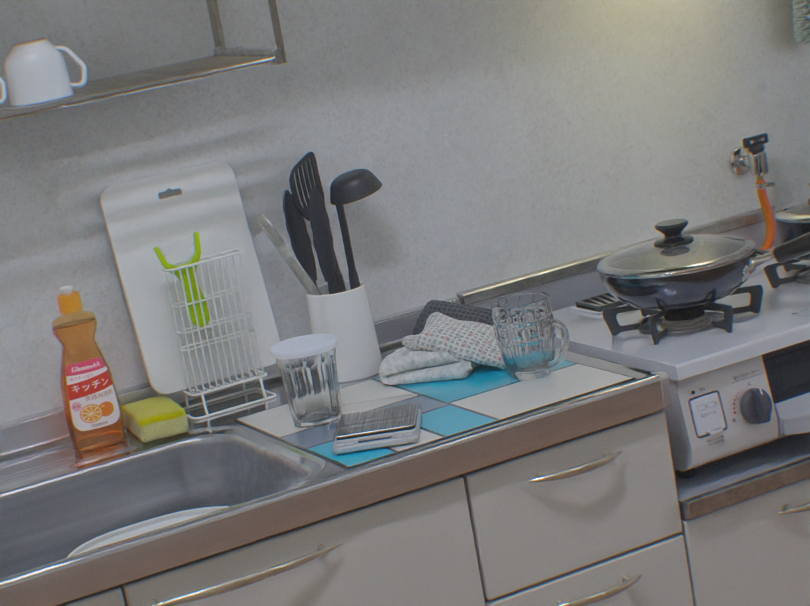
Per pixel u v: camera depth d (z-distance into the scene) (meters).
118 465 2.648
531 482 2.519
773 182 3.215
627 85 3.147
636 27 3.142
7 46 2.690
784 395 2.707
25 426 2.742
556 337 2.869
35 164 2.727
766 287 2.947
